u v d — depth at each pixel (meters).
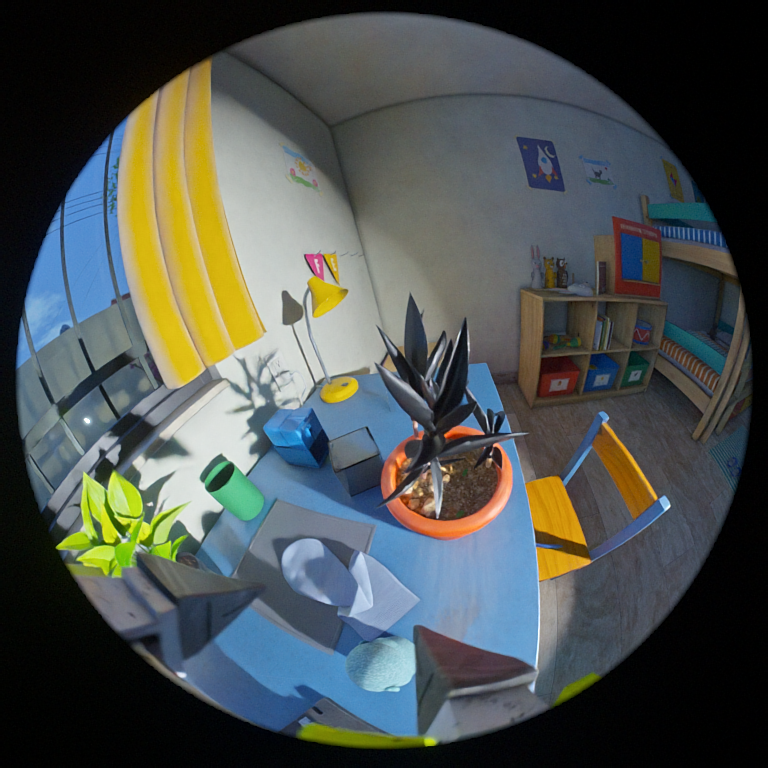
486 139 0.681
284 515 0.308
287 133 0.467
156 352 0.214
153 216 0.133
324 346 0.832
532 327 1.107
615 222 0.517
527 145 0.609
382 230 1.223
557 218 0.847
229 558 0.224
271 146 0.417
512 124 0.539
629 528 0.182
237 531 0.277
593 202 0.654
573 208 0.755
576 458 0.456
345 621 0.146
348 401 0.607
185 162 0.135
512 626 0.099
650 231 0.394
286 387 0.609
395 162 0.926
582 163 0.510
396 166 0.943
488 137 0.667
